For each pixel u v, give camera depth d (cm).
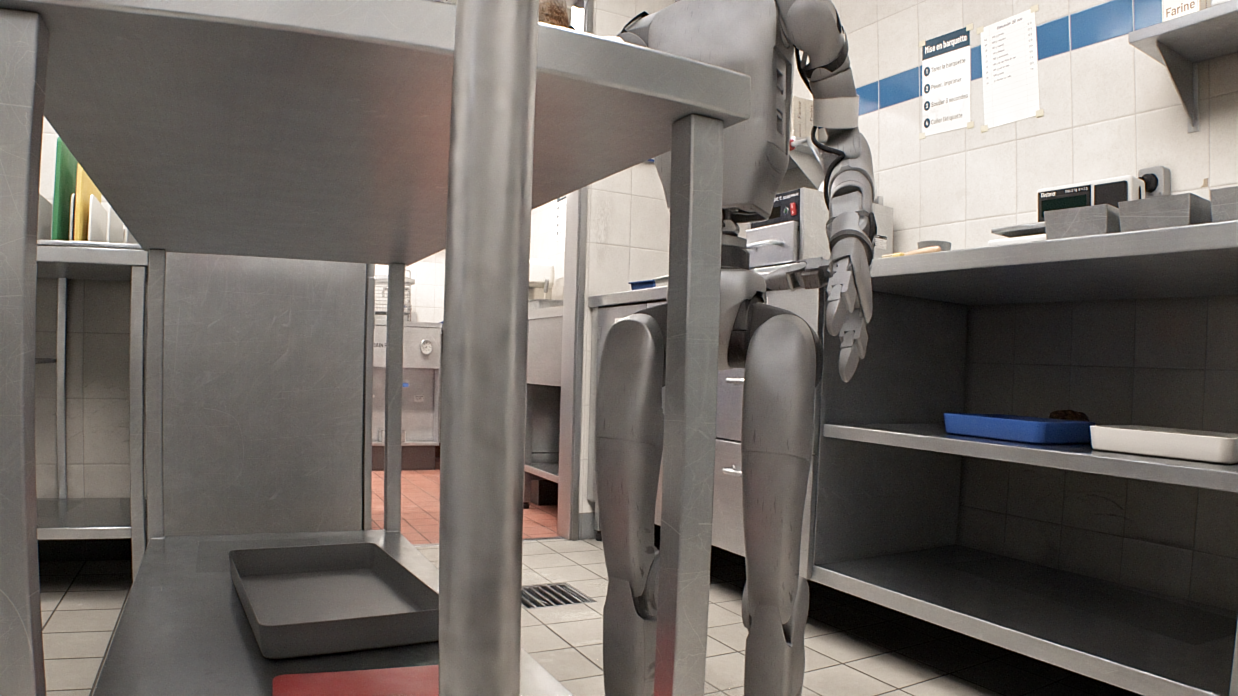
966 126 240.2
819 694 178.6
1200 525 173.1
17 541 51.4
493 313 27.1
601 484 116.4
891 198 271.7
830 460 216.3
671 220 79.3
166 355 206.7
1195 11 158.5
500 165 26.9
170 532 209.2
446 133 85.7
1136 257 130.8
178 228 147.8
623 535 115.8
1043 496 216.2
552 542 333.7
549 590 267.6
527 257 28.0
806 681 186.7
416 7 61.1
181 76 65.3
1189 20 153.8
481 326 27.1
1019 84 220.9
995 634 160.6
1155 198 131.1
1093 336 201.5
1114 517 195.0
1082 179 203.2
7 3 48.4
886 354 224.5
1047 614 166.7
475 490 27.3
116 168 97.7
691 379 77.2
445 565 27.9
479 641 27.5
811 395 103.7
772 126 107.2
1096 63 197.1
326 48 60.8
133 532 213.3
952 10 242.9
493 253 27.0
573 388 336.0
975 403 239.6
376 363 514.9
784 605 105.8
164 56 60.4
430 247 174.1
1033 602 176.6
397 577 152.3
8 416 50.8
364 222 143.0
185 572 153.3
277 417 221.8
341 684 101.7
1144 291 173.6
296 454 224.8
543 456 418.9
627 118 78.8
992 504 233.0
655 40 113.9
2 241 50.0
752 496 104.1
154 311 176.7
